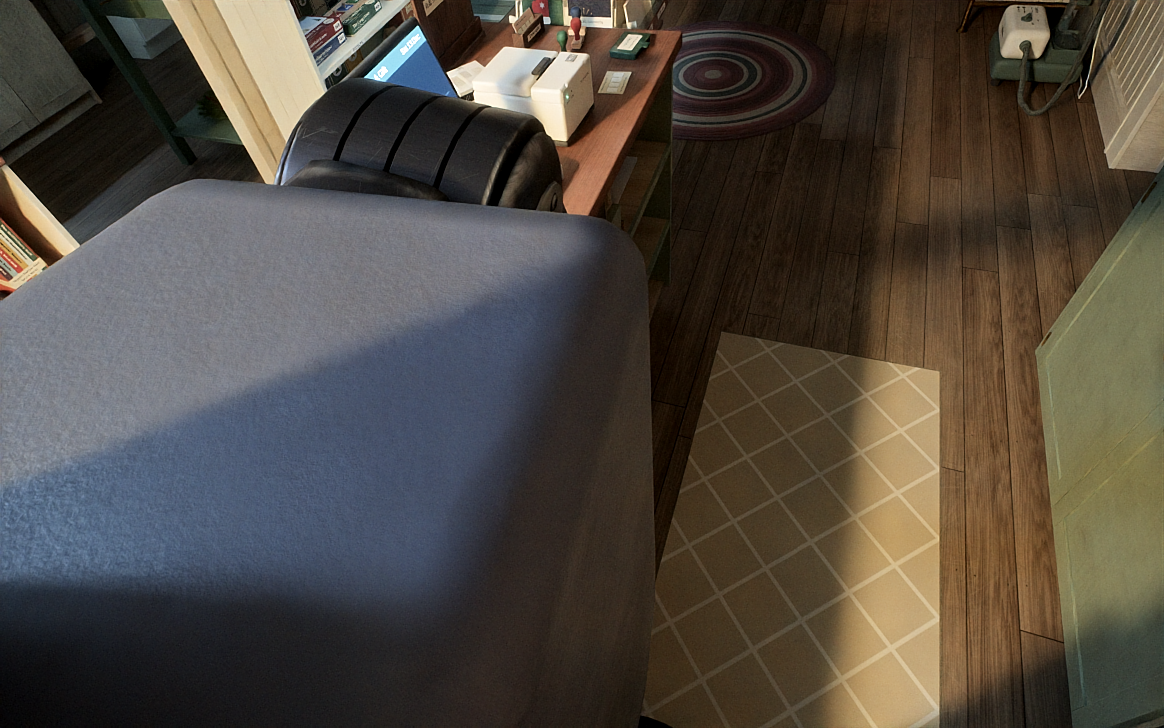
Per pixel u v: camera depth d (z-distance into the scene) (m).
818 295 2.151
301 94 2.661
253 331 0.122
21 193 1.755
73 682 0.084
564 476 0.102
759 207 2.471
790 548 1.622
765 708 1.406
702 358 2.041
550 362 0.110
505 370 0.109
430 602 0.086
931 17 3.238
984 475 1.686
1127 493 1.236
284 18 2.399
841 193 2.466
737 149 2.725
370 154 0.232
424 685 0.080
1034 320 1.982
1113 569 1.230
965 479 1.685
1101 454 1.346
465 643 0.083
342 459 0.101
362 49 3.258
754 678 1.445
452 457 0.099
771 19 3.426
